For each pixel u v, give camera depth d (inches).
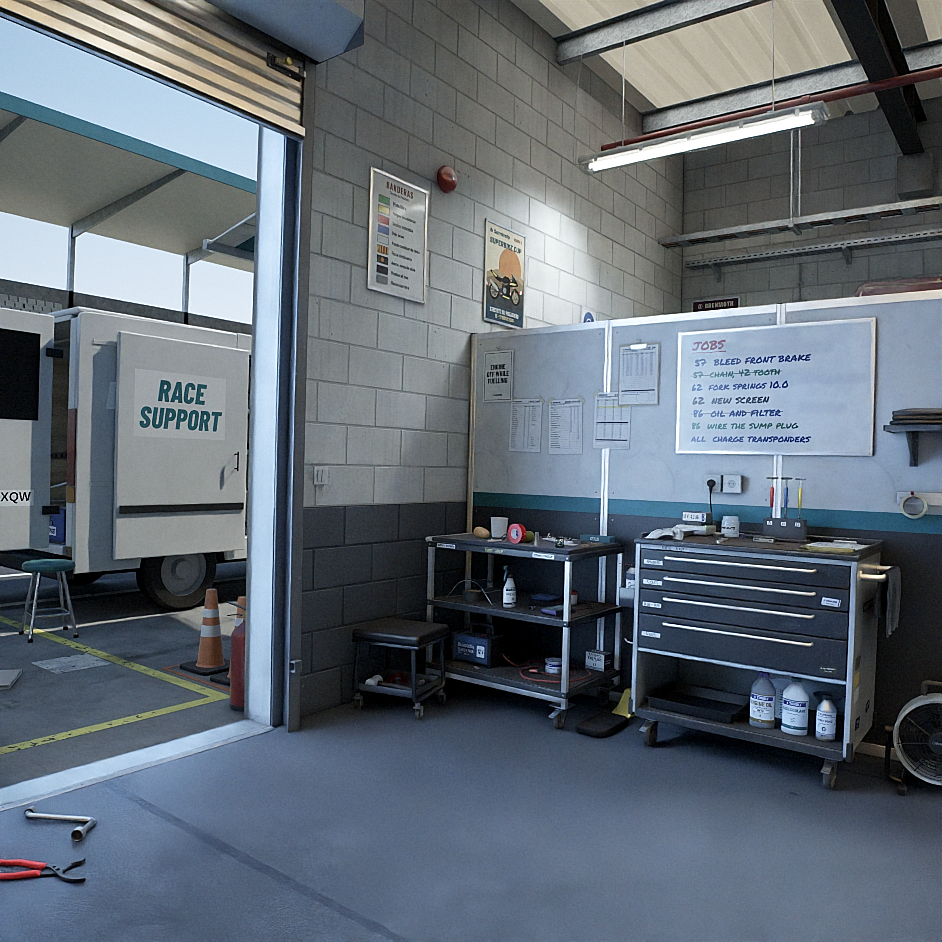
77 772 115.65
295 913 81.15
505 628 177.34
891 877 90.14
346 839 98.13
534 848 97.04
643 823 104.53
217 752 126.26
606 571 162.05
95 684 161.42
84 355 215.18
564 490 168.31
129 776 115.10
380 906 83.07
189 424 239.97
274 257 139.85
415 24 165.31
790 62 217.84
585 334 165.46
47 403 210.99
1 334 200.14
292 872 89.55
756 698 124.88
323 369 147.60
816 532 136.94
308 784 114.86
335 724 142.01
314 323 145.51
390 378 162.32
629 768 124.15
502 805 109.50
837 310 134.98
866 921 80.97
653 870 91.95
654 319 155.88
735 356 145.31
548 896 85.89
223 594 275.48
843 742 113.93
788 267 260.65
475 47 182.30
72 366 216.23
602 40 202.81
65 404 282.44
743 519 144.88
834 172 251.54
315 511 146.97
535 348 173.04
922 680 126.32
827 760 116.57
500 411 178.66
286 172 138.74
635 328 158.47
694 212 280.93
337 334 150.21
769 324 142.16
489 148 187.76
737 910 83.33
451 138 176.10
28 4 98.91
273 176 140.34
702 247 278.97
